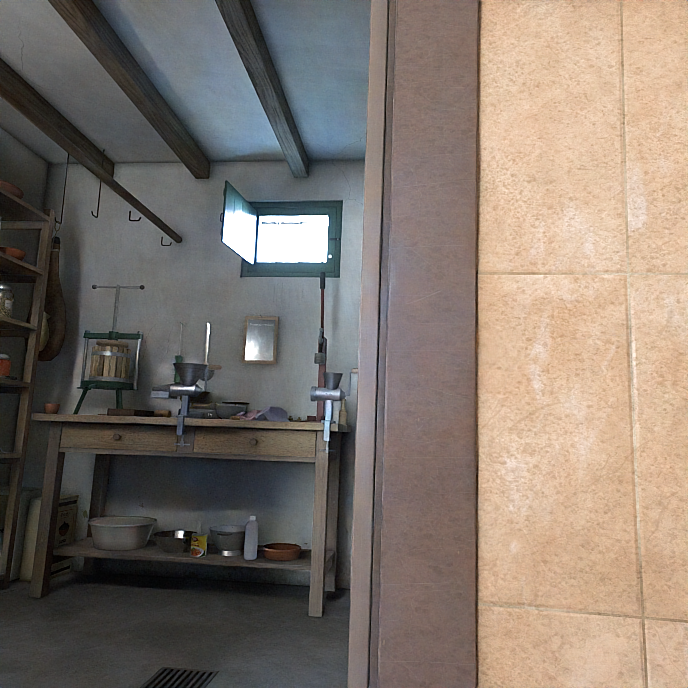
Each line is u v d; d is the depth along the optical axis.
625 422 0.572
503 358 0.595
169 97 2.962
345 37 2.467
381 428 0.679
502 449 0.581
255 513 3.275
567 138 0.623
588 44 0.637
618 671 0.539
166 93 2.928
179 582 3.159
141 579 3.197
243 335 3.446
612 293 0.592
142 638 2.305
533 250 0.608
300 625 2.522
